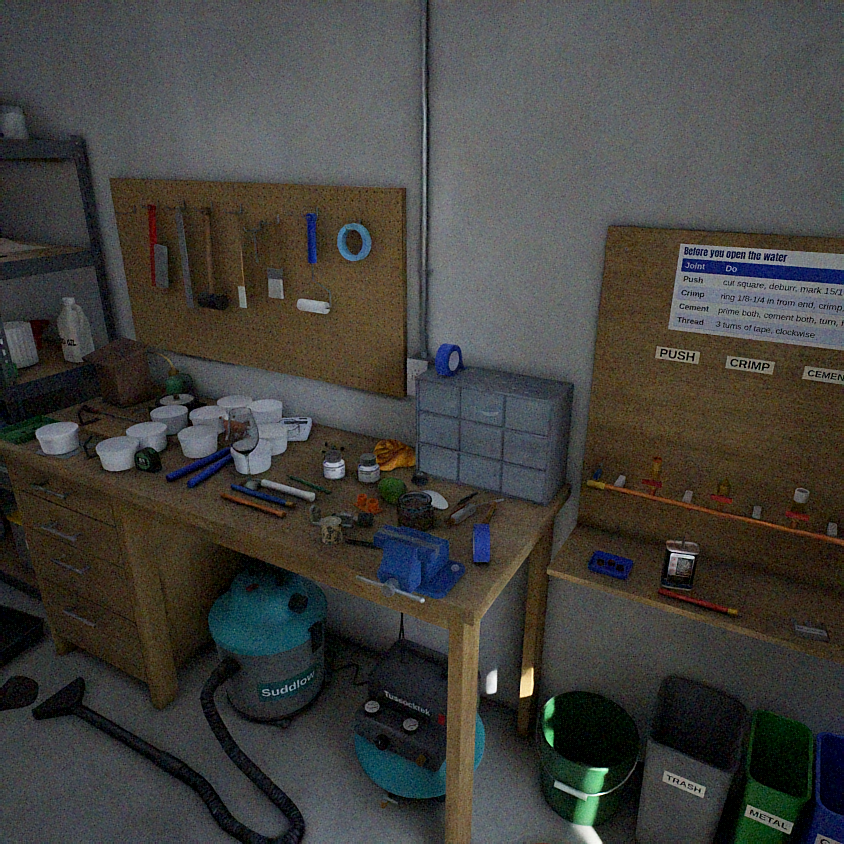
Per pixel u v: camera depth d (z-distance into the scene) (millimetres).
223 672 2034
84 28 2207
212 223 2183
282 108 1934
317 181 1959
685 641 1870
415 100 1727
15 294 2931
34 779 2027
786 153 1373
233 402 2277
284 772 2052
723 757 1869
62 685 2382
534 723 2229
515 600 2122
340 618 2580
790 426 1526
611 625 1974
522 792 1990
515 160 1652
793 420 1519
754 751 1816
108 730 2159
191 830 1877
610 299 1632
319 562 1542
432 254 1853
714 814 1671
